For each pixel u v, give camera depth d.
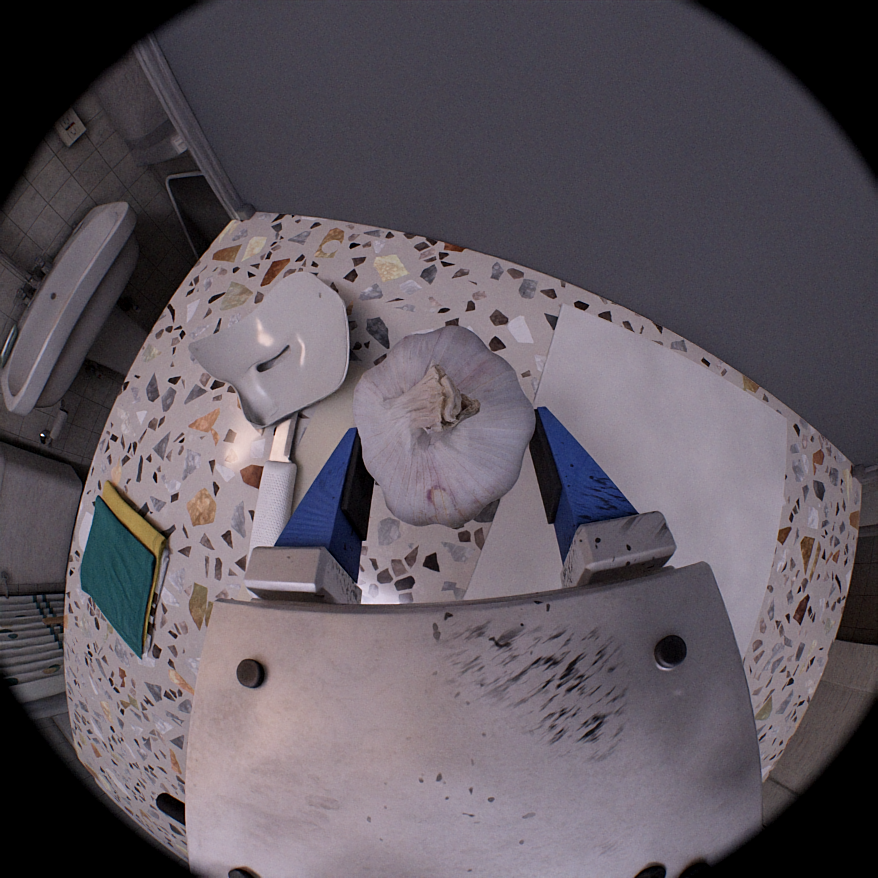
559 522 0.090
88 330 0.445
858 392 0.178
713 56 0.057
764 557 0.238
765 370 0.262
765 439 0.268
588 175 0.193
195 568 0.254
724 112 0.089
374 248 0.333
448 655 0.051
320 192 0.306
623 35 0.076
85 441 0.786
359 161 0.252
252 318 0.306
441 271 0.322
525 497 0.262
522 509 0.260
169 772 0.180
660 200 0.181
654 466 0.265
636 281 0.270
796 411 0.275
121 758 0.170
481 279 0.319
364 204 0.311
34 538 0.475
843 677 0.204
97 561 0.239
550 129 0.168
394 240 0.335
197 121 0.201
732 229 0.164
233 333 0.300
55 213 0.344
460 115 0.180
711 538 0.247
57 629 0.503
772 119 0.068
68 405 0.674
